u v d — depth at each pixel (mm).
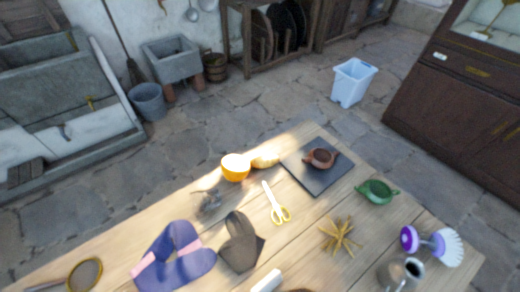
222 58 2248
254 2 1999
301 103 2223
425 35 3172
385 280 554
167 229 660
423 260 618
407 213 705
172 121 2072
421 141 1813
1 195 1482
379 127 2006
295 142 900
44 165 1691
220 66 2283
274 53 2497
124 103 1782
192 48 2029
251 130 1988
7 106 1340
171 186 1629
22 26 1487
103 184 1644
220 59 2235
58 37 1621
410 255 626
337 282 586
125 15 1877
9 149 1516
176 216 704
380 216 700
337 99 2191
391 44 3004
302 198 741
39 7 1483
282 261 619
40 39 1572
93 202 1553
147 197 1573
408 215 701
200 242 651
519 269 1270
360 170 811
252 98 2284
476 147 1479
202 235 666
